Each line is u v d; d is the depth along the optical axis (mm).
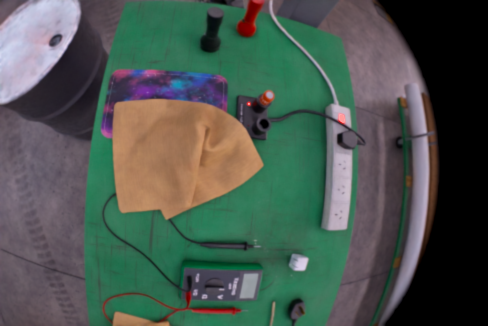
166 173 397
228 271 374
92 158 422
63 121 826
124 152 421
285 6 511
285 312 399
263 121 394
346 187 388
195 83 431
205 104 413
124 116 418
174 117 409
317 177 420
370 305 1141
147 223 414
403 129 1090
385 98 1262
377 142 1235
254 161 407
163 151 397
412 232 923
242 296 370
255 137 413
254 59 437
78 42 566
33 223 1198
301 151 423
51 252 1186
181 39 440
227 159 411
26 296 1157
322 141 425
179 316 400
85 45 614
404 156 1086
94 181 419
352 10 1328
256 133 404
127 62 436
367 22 1322
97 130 426
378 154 1229
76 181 1217
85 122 940
